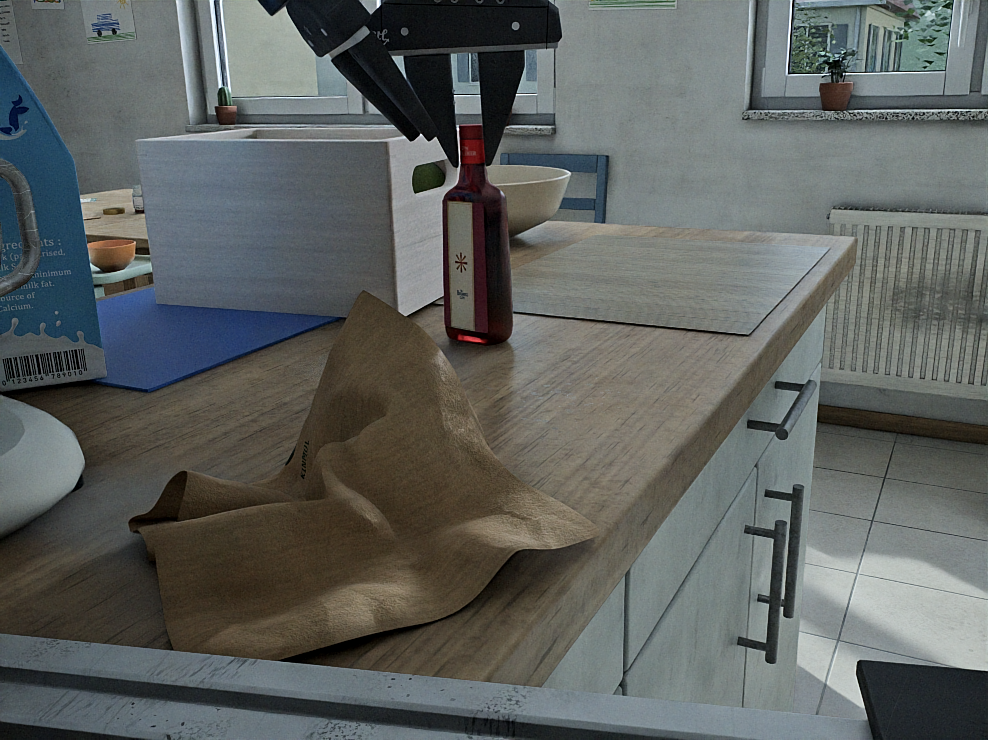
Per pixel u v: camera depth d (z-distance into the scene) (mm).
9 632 388
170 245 920
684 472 579
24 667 298
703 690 851
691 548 746
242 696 284
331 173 838
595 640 558
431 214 909
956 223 2713
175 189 899
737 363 723
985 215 2679
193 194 894
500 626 385
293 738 261
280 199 863
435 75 711
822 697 1768
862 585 2148
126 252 2110
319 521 411
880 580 2167
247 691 284
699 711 268
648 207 3217
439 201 925
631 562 501
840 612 2043
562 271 1067
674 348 766
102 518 488
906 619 2012
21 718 273
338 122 3808
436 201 918
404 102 685
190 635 372
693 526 744
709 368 713
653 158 3163
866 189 2890
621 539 481
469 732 272
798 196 2986
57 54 4271
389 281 849
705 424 613
